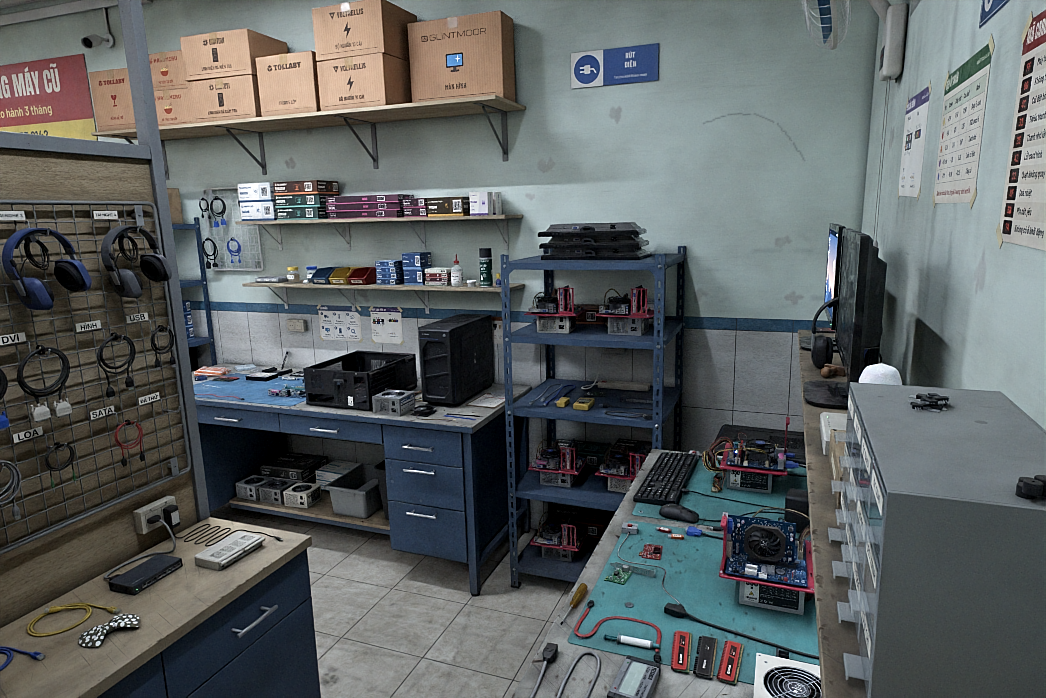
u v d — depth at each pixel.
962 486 0.533
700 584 1.664
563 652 1.423
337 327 4.030
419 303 3.787
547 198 3.388
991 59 1.104
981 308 1.074
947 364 1.271
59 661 1.556
